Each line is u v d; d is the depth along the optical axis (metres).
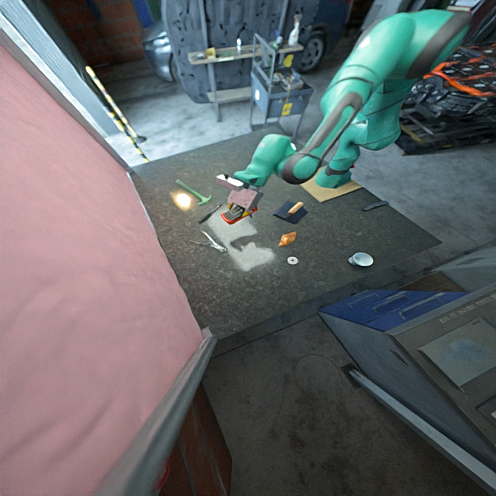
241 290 0.722
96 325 0.268
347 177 0.923
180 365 0.401
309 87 1.647
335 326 1.197
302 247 0.798
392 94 0.477
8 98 0.413
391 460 1.040
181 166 1.122
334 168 0.822
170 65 3.270
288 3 1.890
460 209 1.835
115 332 0.293
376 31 0.313
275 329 1.407
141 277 0.486
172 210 0.951
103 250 0.398
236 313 0.681
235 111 3.060
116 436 0.203
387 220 0.839
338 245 0.792
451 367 0.585
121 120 3.153
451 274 1.343
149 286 0.495
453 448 0.647
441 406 0.656
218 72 2.473
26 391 0.162
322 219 0.864
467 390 0.558
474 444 0.610
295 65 2.526
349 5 2.745
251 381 1.258
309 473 1.035
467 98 1.348
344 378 1.234
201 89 2.677
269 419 1.157
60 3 3.425
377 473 1.019
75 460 0.163
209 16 1.901
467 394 0.554
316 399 1.190
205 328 0.641
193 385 0.336
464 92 1.460
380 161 2.249
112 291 0.343
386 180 2.089
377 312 0.903
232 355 1.340
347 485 1.005
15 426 0.145
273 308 0.682
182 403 0.285
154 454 0.200
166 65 3.114
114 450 0.193
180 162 1.142
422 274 1.542
